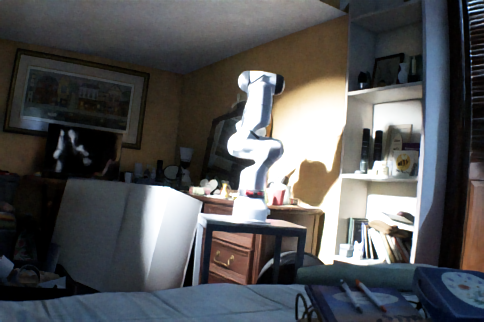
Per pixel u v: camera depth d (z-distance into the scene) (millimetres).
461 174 2173
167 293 910
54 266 1479
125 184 2915
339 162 2596
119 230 2805
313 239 2620
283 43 3209
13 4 2789
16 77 3689
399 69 2528
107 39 3607
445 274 797
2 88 3639
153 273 2586
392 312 708
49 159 3630
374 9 2763
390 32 2655
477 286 736
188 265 3115
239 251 2540
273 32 3158
